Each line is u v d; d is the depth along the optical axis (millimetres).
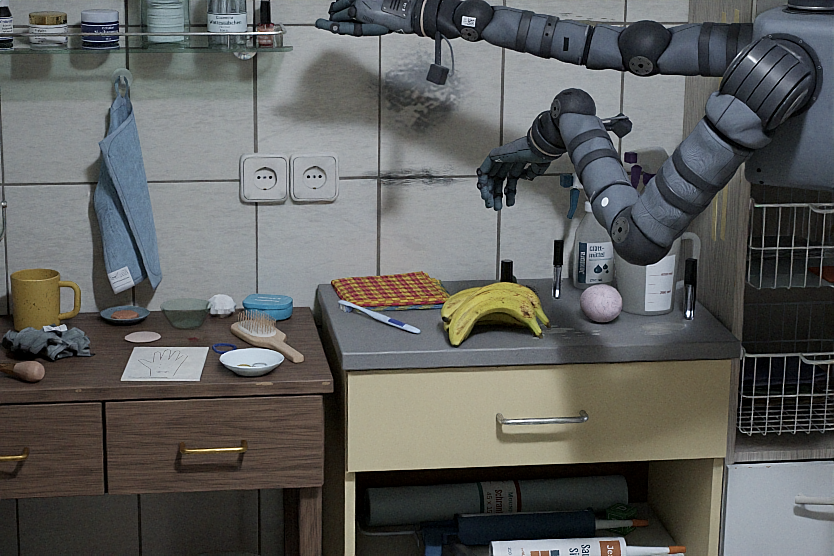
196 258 3120
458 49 3091
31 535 3203
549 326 2873
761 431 3008
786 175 2434
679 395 2883
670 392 2879
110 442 2764
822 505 3013
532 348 2817
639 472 3323
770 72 2283
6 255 3075
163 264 3115
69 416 2745
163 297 3129
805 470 2993
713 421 2902
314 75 3069
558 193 3179
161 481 2790
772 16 2412
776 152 2420
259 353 2852
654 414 2885
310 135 3093
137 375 2779
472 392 2834
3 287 3087
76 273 3098
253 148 3086
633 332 2897
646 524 3175
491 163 2774
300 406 2791
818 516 3017
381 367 2791
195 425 2775
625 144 3173
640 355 2844
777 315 3284
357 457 2835
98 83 3023
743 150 2344
